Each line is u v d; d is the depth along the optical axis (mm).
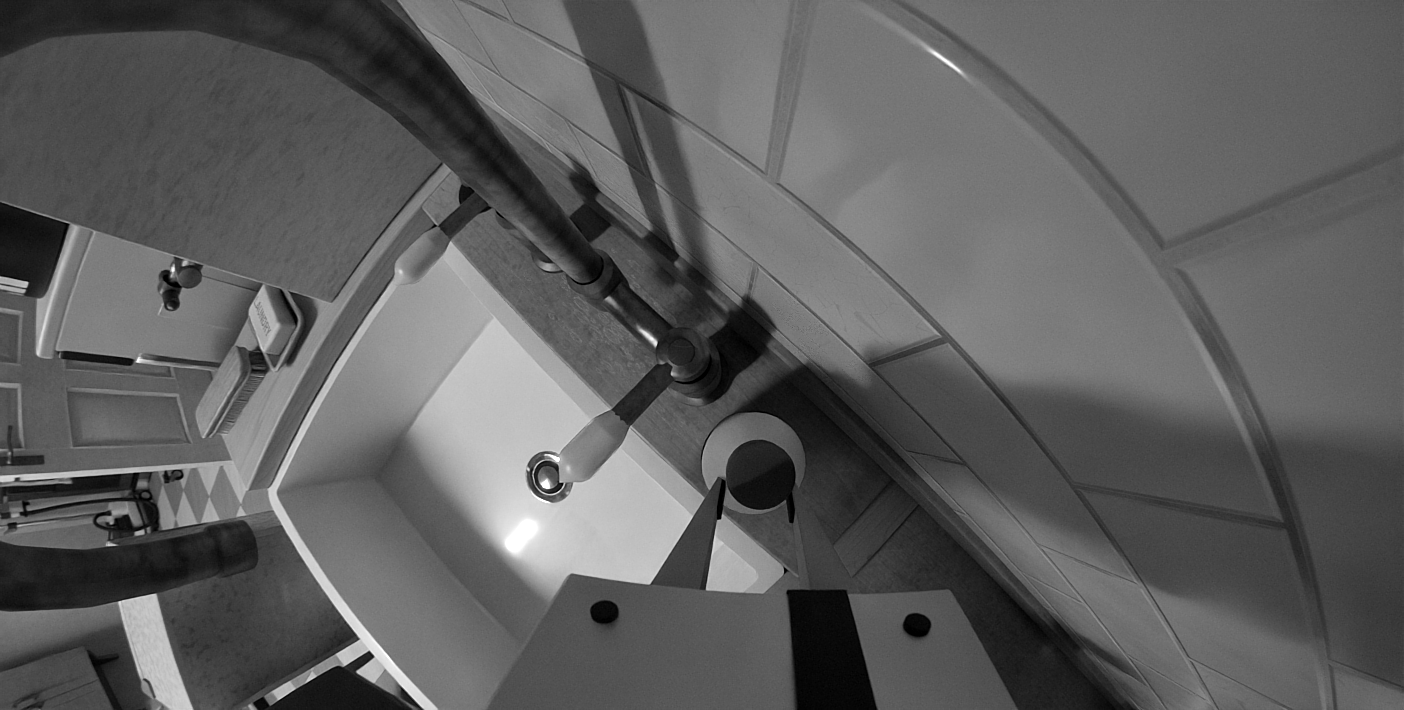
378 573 464
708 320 346
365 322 401
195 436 1096
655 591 86
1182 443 56
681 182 173
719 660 67
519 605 583
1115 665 206
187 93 113
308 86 189
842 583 119
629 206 281
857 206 98
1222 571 60
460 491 599
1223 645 72
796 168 104
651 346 272
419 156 336
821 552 138
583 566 586
